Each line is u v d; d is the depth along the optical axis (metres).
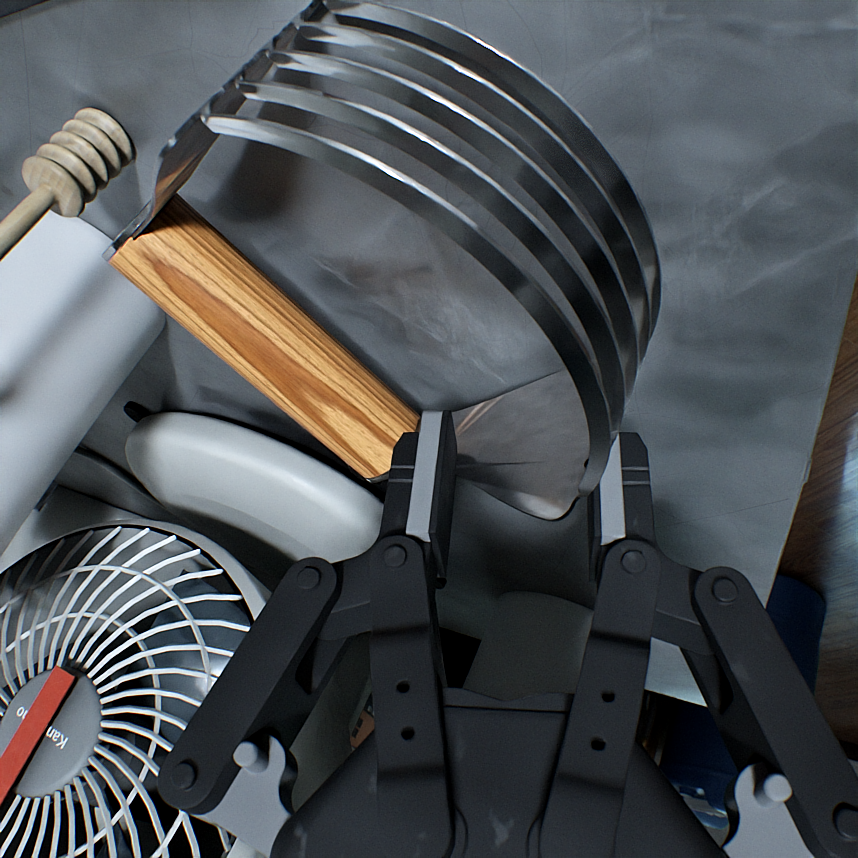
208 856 0.300
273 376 0.197
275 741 0.141
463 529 0.314
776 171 0.123
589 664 0.129
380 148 0.159
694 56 0.113
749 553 0.234
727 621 0.135
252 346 0.191
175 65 0.161
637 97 0.124
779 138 0.118
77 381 0.230
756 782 0.122
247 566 0.500
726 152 0.125
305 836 0.122
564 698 0.133
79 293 0.228
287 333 0.194
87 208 0.228
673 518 0.236
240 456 0.295
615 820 0.110
